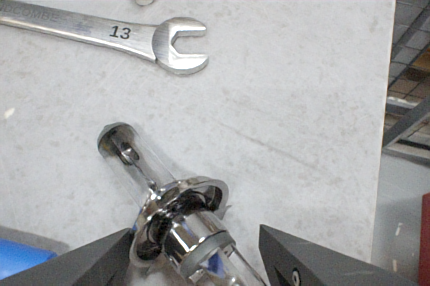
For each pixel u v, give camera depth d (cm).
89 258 10.5
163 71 18.4
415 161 91.3
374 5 20.4
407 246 84.6
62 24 18.4
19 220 15.8
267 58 19.0
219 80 18.4
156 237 13.2
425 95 122.8
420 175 90.5
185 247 12.4
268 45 19.2
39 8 18.6
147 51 18.2
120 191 16.4
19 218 15.8
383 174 90.1
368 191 16.9
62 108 17.5
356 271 9.3
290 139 17.6
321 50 19.3
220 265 12.1
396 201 88.0
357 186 16.9
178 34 18.9
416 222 86.6
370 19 20.1
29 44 18.6
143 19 19.4
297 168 17.1
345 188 16.9
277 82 18.5
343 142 17.6
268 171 17.0
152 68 18.5
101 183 16.4
